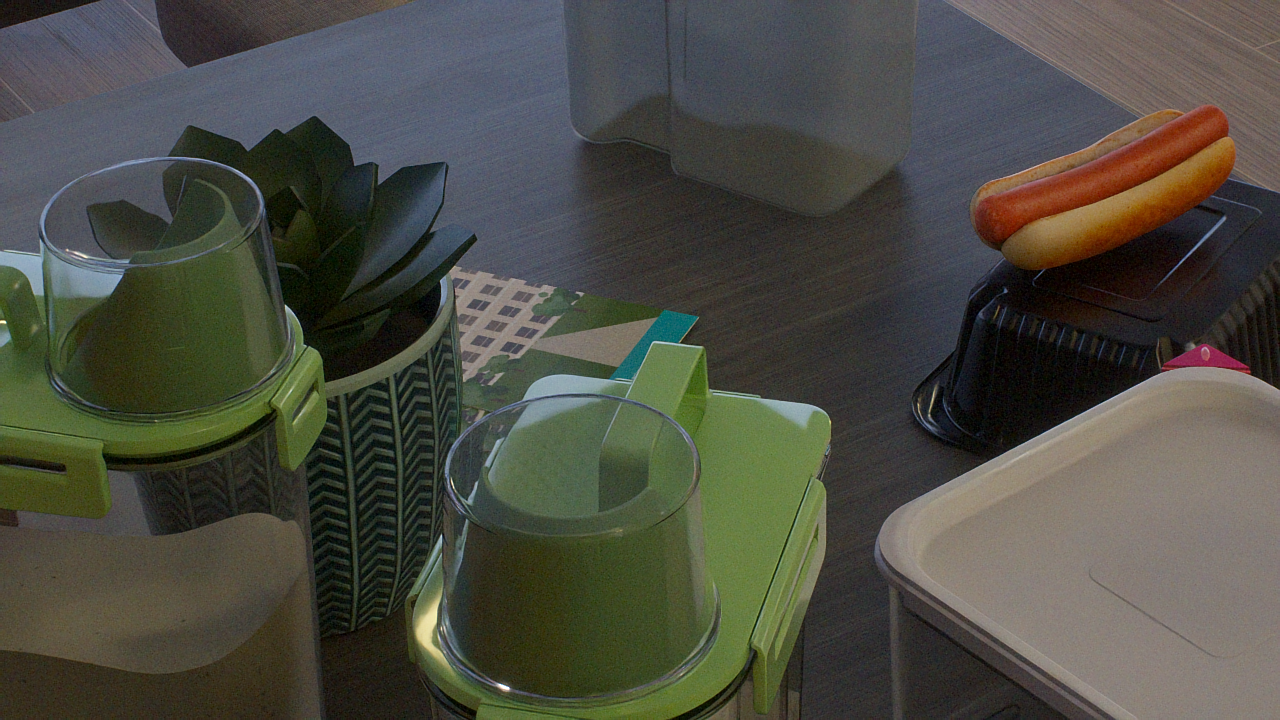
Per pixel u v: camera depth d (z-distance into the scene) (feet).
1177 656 3.196
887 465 4.041
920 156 4.747
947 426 4.110
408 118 4.906
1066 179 4.040
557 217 4.623
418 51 5.106
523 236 4.578
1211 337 3.948
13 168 4.807
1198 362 3.613
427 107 4.936
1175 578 3.307
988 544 3.373
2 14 5.431
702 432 2.796
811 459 2.754
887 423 4.124
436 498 3.706
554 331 4.331
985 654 3.193
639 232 4.577
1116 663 3.189
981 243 4.518
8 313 2.930
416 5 5.254
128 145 4.859
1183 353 3.913
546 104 4.932
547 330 4.334
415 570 3.750
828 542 3.900
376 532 3.639
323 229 3.680
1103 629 3.238
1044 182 4.028
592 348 4.290
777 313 4.371
